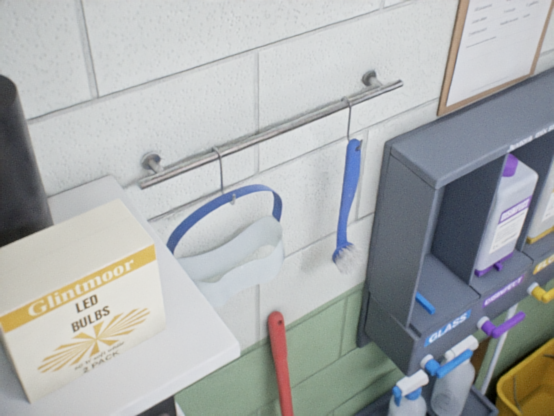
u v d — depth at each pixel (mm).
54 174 736
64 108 700
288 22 825
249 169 926
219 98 823
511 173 1211
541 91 1216
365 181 1116
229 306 1071
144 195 833
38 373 540
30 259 525
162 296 647
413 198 1074
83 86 700
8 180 564
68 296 517
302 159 984
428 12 980
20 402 555
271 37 822
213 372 1146
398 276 1191
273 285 1115
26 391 542
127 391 568
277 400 1345
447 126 1117
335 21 874
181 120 805
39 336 519
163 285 658
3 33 620
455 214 1260
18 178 572
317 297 1224
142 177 816
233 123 860
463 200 1227
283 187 992
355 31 907
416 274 1142
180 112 797
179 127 809
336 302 1277
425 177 1030
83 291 524
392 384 1677
